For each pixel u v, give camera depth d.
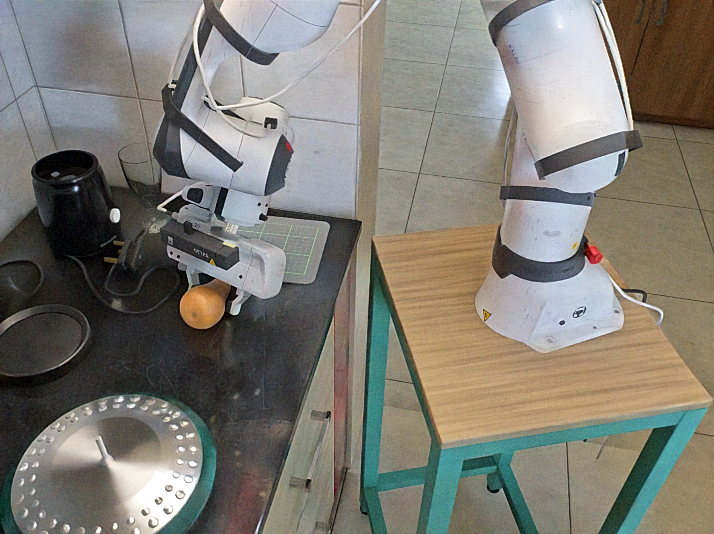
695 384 0.914
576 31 0.695
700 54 3.062
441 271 1.084
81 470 0.757
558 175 0.727
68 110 1.227
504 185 0.902
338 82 1.080
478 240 1.149
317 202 1.246
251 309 1.062
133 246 1.126
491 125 3.316
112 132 1.239
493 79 3.724
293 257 1.158
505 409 0.875
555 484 1.793
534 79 0.720
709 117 3.239
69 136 1.266
